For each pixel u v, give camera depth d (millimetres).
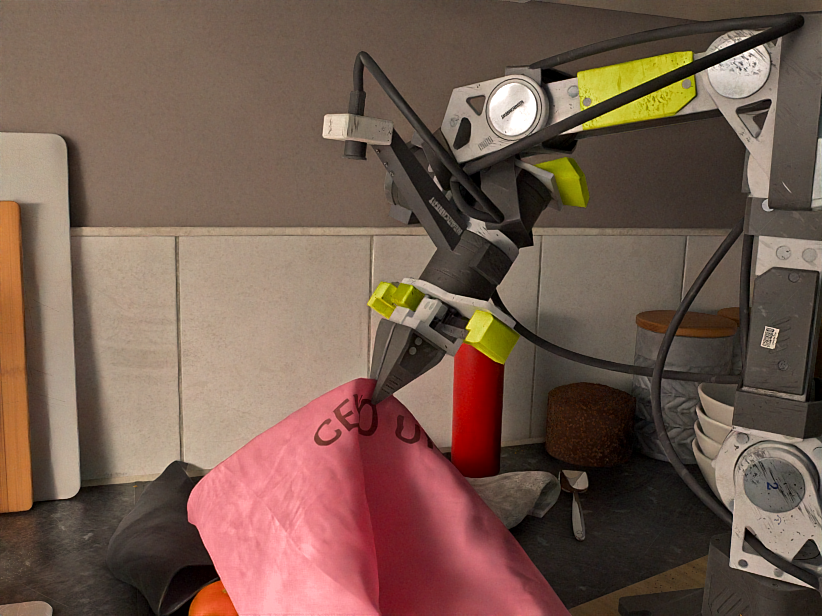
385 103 847
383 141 528
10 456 727
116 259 777
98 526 715
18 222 718
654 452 926
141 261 785
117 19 745
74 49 738
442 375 919
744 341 563
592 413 867
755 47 434
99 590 609
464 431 847
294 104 816
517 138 552
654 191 981
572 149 603
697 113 507
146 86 765
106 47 747
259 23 790
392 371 567
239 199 814
